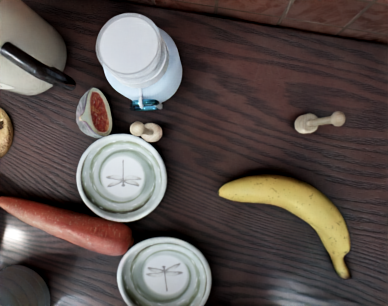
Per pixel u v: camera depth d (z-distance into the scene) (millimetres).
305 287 264
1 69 307
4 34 292
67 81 329
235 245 297
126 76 285
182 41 400
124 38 281
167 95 352
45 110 403
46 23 389
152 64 280
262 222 300
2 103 419
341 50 350
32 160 382
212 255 298
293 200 272
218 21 399
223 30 394
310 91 343
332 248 256
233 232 303
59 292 311
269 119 343
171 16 415
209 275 272
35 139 392
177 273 291
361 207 280
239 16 389
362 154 300
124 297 279
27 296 276
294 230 288
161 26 413
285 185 281
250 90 360
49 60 373
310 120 300
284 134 332
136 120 376
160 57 290
